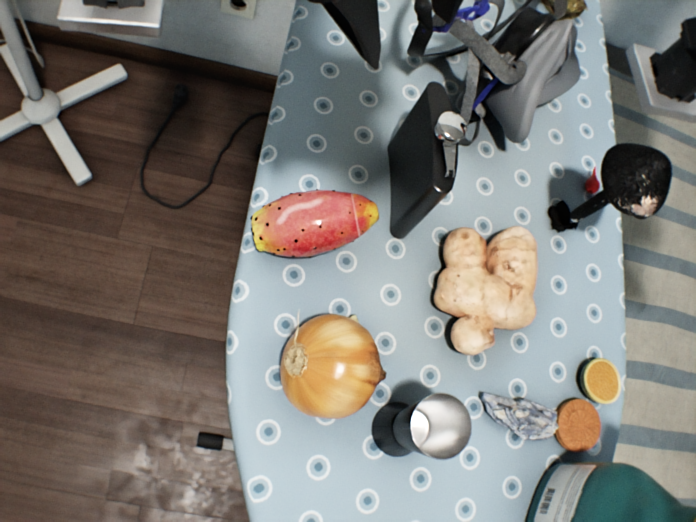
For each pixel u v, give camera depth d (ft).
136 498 3.636
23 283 3.871
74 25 1.447
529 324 1.563
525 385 1.500
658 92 1.962
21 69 3.667
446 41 1.820
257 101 4.862
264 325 1.366
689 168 3.570
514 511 1.379
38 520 3.411
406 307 1.480
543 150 1.781
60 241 4.040
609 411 1.545
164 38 4.429
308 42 1.669
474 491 1.370
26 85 3.856
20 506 3.406
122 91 4.554
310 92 1.612
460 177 1.656
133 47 4.521
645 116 3.604
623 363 1.614
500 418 1.412
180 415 3.895
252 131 4.756
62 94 4.299
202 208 4.424
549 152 1.785
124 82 4.584
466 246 1.450
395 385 1.405
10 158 4.121
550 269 1.641
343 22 0.691
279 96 1.588
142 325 4.021
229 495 3.809
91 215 4.166
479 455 1.403
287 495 1.253
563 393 1.524
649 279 3.160
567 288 1.636
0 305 3.777
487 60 1.446
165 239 4.267
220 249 4.360
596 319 1.631
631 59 2.033
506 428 1.446
